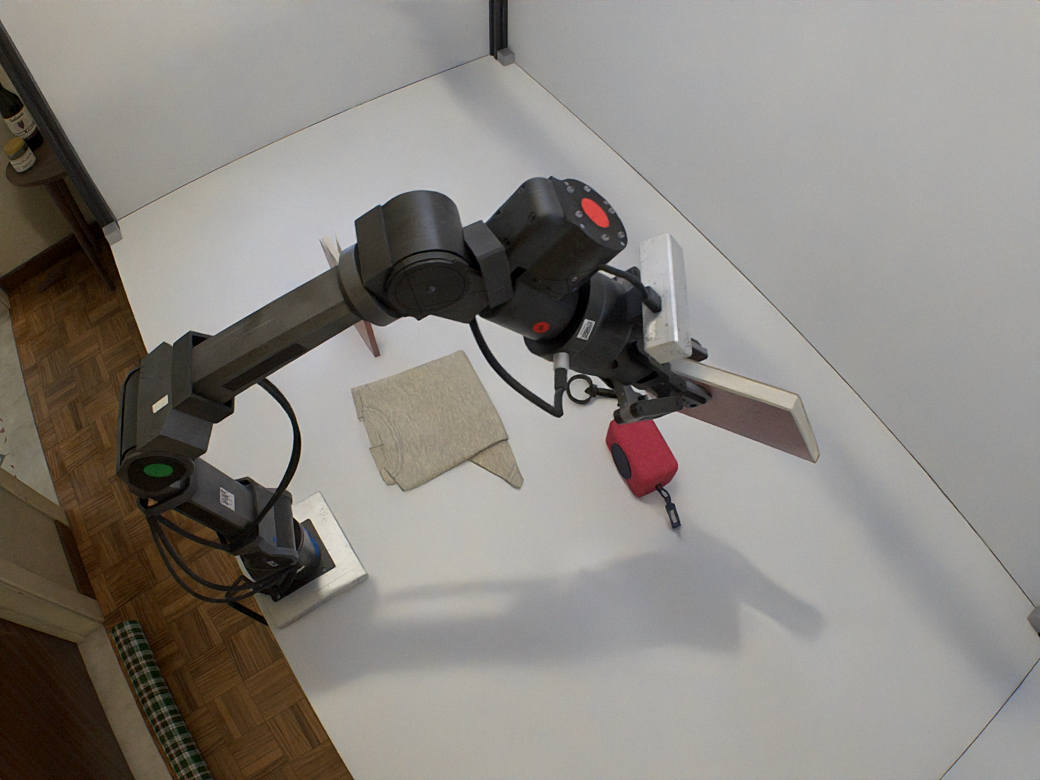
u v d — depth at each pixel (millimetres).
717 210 1104
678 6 918
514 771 763
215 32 1009
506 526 913
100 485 1805
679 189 1163
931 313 820
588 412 999
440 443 958
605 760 772
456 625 848
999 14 533
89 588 1636
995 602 865
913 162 728
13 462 1819
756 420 562
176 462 483
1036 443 751
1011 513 838
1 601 1247
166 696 1492
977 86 600
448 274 396
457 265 390
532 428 984
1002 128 601
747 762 770
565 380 467
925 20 609
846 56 728
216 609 1658
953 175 688
